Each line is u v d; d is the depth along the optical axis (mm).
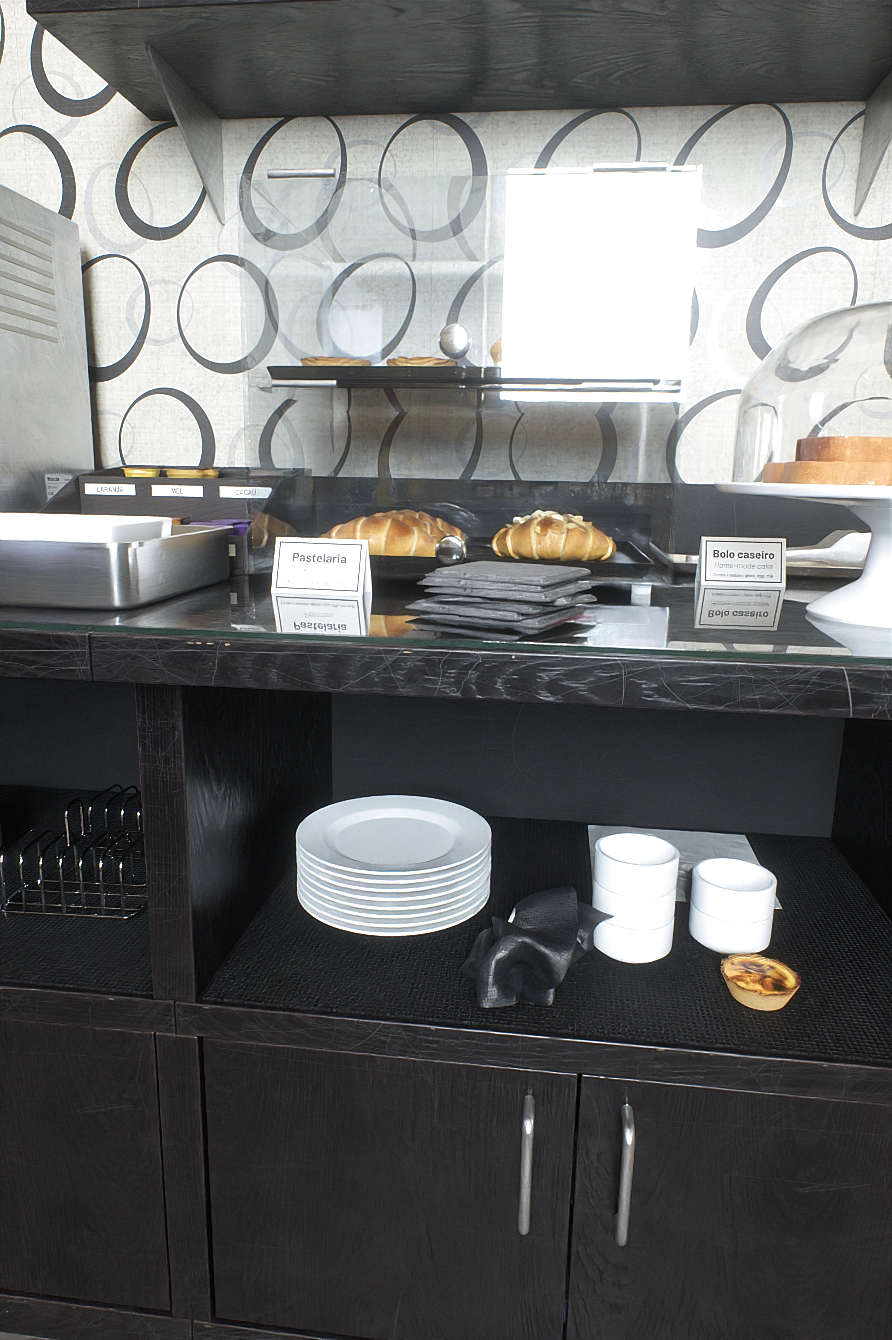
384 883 854
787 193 1042
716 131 1037
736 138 1036
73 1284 878
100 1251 864
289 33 880
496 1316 823
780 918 953
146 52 926
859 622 676
